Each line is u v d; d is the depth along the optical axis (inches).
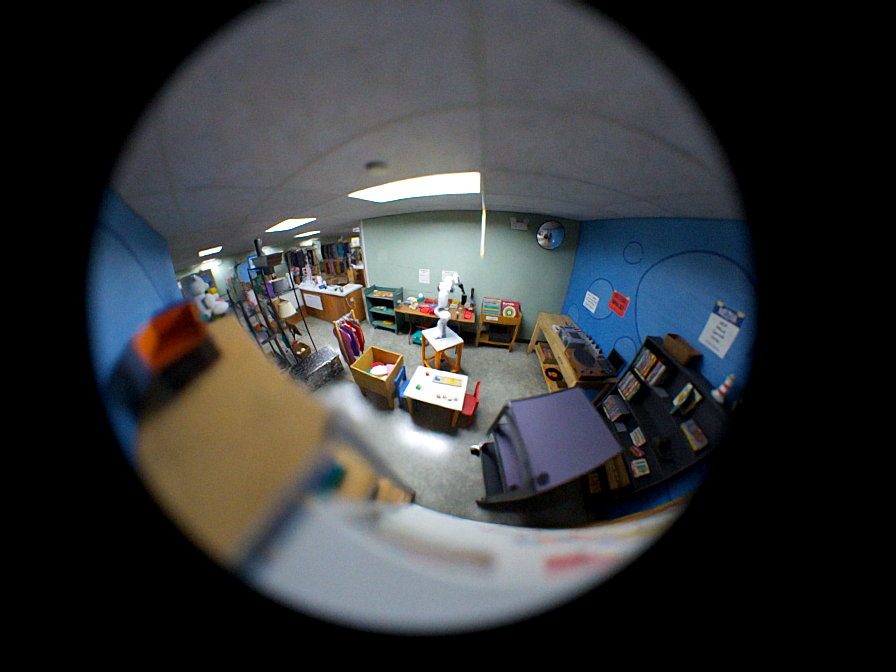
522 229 81.84
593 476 19.53
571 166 18.39
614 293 42.37
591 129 7.88
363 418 62.41
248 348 11.11
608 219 42.85
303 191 33.53
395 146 20.88
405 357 104.95
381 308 128.93
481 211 89.02
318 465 4.64
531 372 82.66
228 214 27.07
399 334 130.70
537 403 29.69
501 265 97.23
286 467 3.71
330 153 19.38
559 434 20.87
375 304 140.59
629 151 7.01
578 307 70.68
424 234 107.95
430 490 34.08
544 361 78.06
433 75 7.00
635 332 28.95
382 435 55.21
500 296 104.97
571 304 78.79
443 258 109.86
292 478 3.35
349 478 9.81
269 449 4.15
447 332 82.35
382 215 110.09
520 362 92.21
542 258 85.19
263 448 4.06
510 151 20.01
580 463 13.52
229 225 36.50
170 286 14.63
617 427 21.53
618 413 23.34
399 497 18.65
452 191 52.20
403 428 58.97
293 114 8.35
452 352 108.24
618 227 37.38
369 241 125.68
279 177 21.53
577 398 27.22
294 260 222.23
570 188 28.62
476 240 97.25
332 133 14.24
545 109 8.37
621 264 38.01
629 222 30.69
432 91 9.14
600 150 10.46
